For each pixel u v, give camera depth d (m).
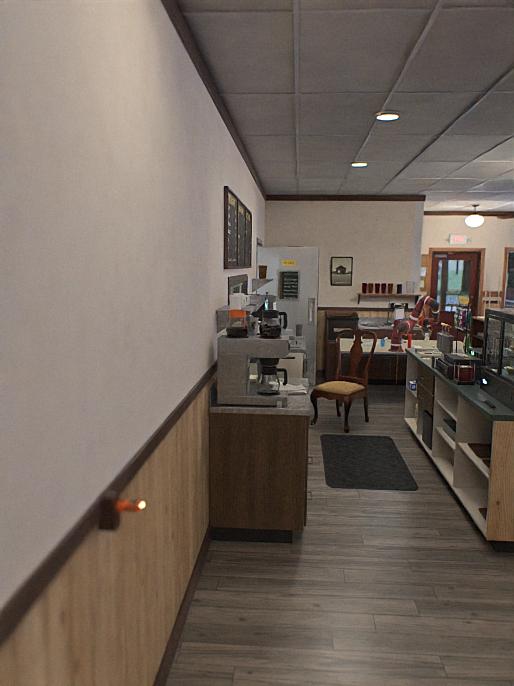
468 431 4.365
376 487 4.724
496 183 7.595
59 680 1.383
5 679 1.120
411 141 5.104
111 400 1.730
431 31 2.715
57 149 1.309
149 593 2.239
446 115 4.216
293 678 2.534
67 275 1.381
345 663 2.633
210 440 3.683
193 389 3.034
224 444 3.680
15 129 1.115
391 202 8.947
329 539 3.824
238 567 3.458
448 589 3.247
